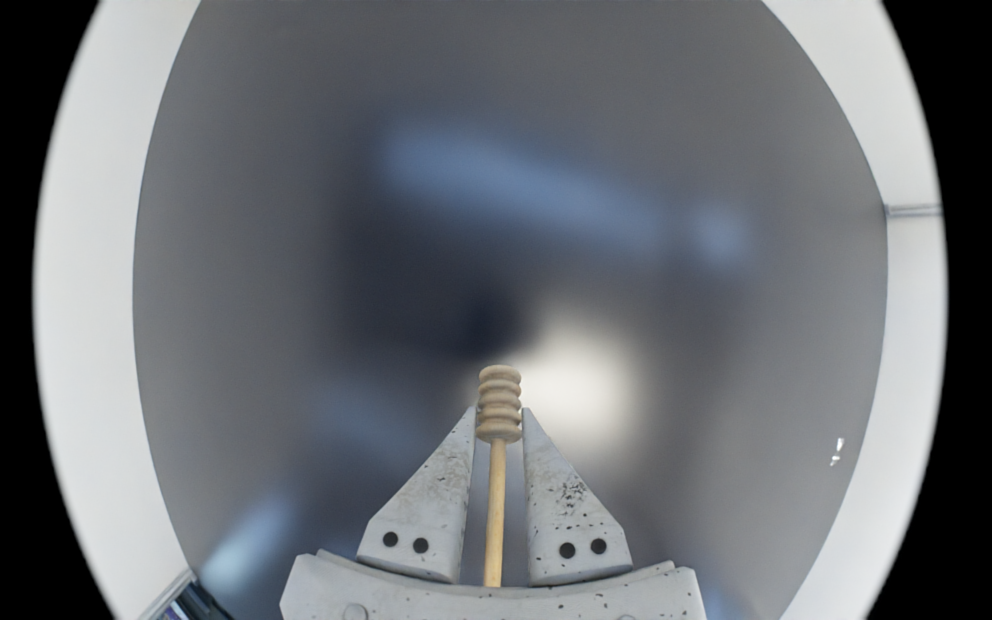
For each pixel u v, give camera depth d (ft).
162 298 0.587
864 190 0.490
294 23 0.532
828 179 0.512
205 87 0.542
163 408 0.615
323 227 0.561
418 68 0.539
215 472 0.614
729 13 0.498
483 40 0.533
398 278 0.564
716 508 0.583
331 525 0.603
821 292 0.539
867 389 0.547
